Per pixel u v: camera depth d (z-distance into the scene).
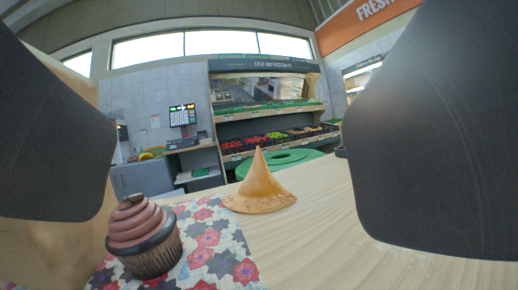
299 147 1.877
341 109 2.760
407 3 0.924
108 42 1.267
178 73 1.822
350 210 0.120
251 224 0.132
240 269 0.076
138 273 0.054
